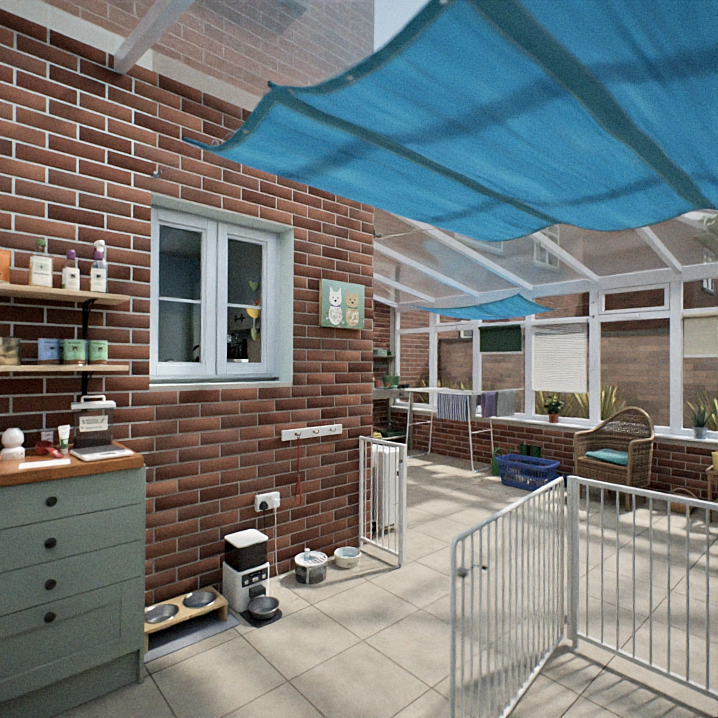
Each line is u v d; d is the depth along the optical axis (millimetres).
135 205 2159
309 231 2832
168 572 2258
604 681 1801
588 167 1410
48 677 1557
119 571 1705
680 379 4266
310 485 2834
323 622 2199
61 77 1961
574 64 948
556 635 1998
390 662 1908
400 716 1617
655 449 4320
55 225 1946
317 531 2869
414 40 860
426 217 2132
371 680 1799
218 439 2433
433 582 2606
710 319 4089
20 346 1865
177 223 2437
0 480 1460
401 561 2796
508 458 4924
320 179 1690
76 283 1907
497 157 1340
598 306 4832
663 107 1012
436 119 1134
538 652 1822
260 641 2046
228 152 1482
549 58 939
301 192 2798
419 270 5165
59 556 1579
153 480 2216
